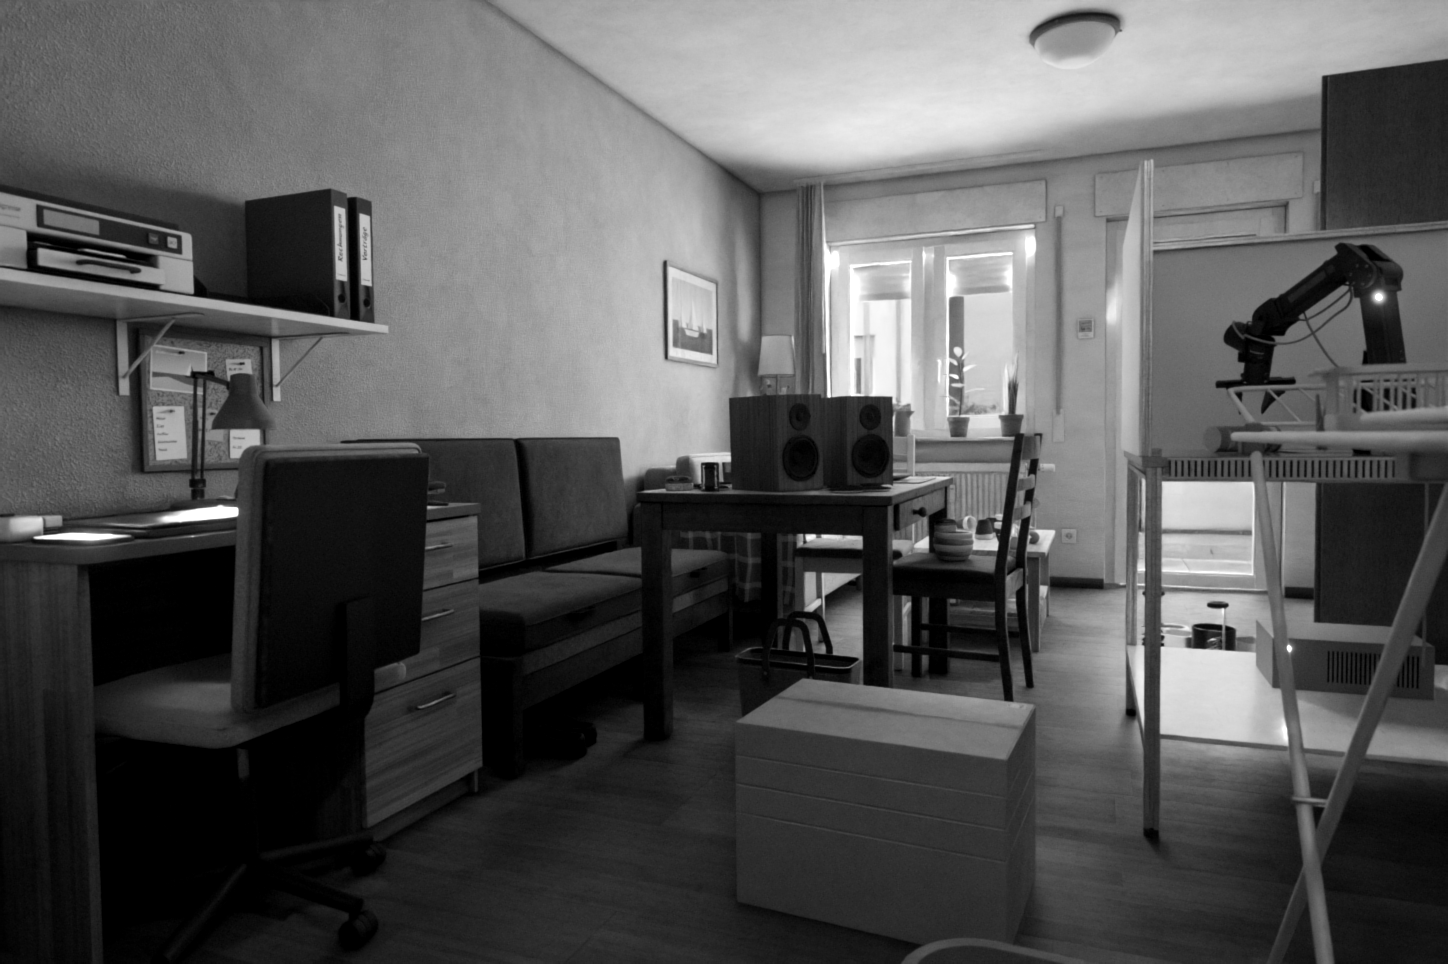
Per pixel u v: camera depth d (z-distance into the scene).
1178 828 2.125
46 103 1.958
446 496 2.968
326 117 2.668
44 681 1.496
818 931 1.700
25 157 1.921
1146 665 2.063
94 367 2.055
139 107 2.148
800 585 3.678
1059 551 5.476
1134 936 1.672
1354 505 2.867
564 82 3.852
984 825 1.594
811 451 2.746
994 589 2.975
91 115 2.046
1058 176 5.394
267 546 1.457
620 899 1.827
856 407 2.867
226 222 2.364
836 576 4.758
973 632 3.395
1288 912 1.307
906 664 3.671
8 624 1.524
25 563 1.501
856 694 1.976
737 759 1.799
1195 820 2.168
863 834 1.691
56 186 1.978
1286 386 1.876
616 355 4.280
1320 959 1.030
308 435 2.613
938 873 1.632
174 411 2.211
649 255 4.589
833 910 1.723
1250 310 2.842
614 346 4.262
